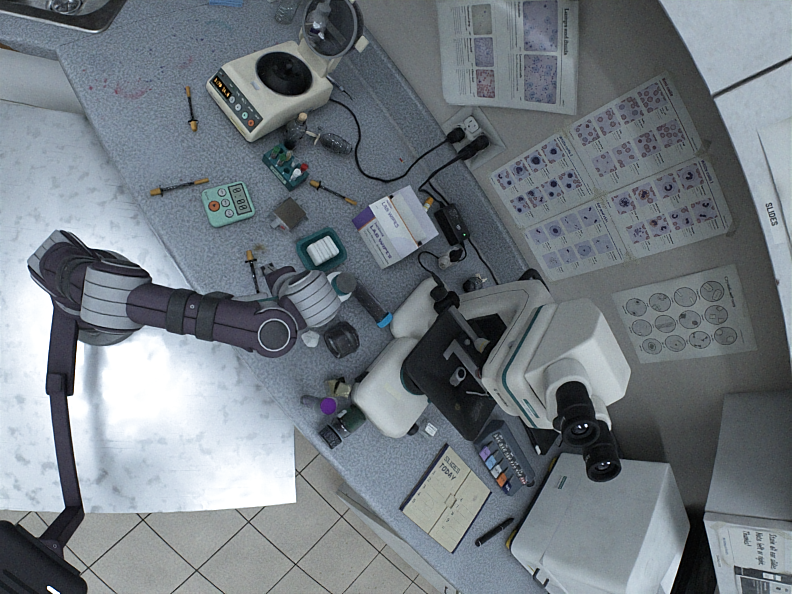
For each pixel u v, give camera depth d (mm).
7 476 406
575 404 295
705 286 572
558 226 747
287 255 658
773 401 529
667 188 537
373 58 777
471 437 565
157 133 562
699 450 762
